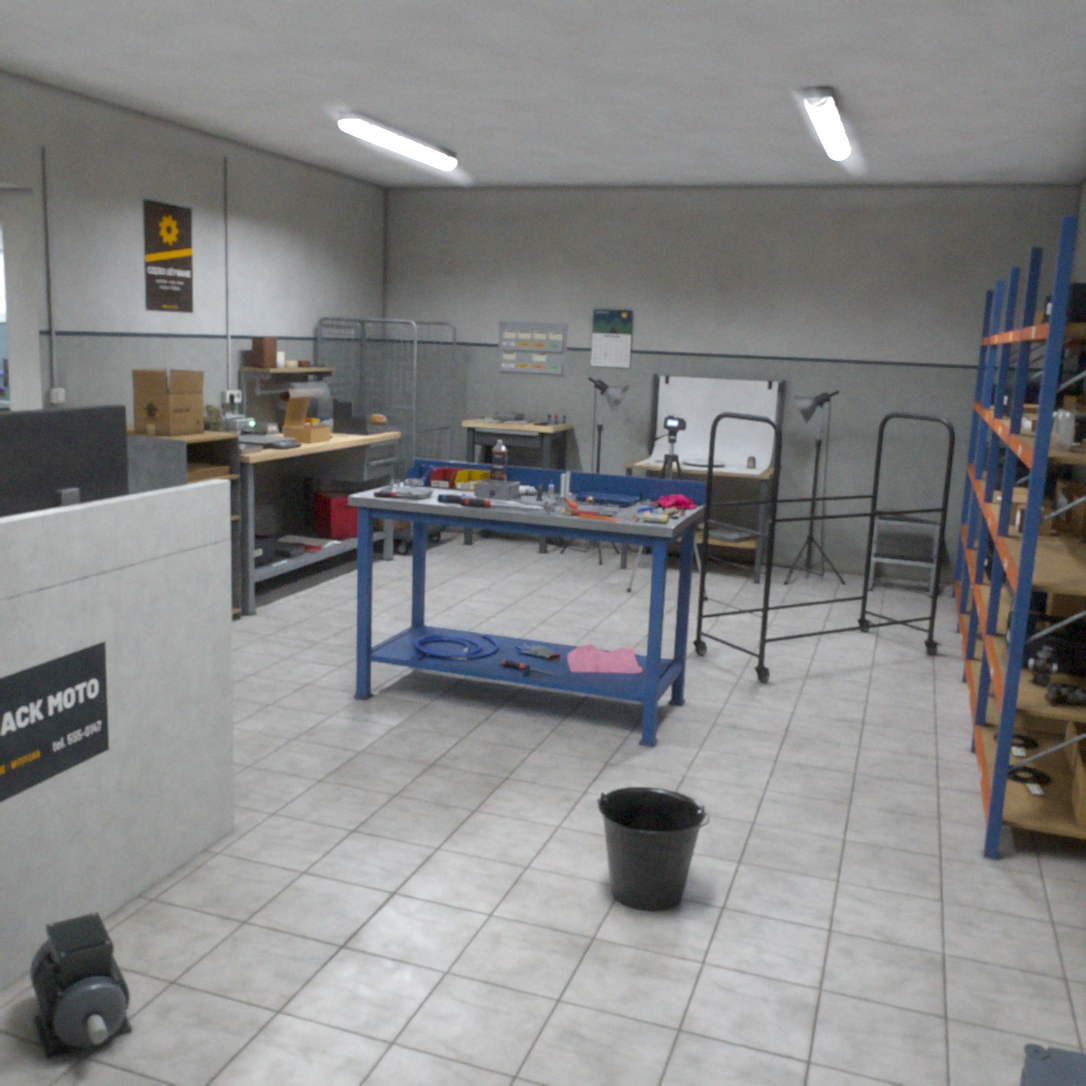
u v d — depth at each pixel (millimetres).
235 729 4306
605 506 4521
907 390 7463
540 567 7563
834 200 7425
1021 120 5119
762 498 7217
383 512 4550
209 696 3258
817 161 6479
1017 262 7113
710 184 7597
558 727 4477
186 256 6310
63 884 2746
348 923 2936
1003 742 3401
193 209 6333
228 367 6787
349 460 7126
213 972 2689
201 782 3263
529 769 4031
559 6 3654
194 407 5600
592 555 8066
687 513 4459
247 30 4115
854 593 7164
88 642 2745
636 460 7727
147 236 5981
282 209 7194
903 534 7624
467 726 4445
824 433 7692
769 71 4402
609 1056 2436
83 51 4547
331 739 4243
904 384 7464
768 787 3958
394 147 6071
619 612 6407
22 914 2622
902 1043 2525
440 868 3258
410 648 4814
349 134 6231
